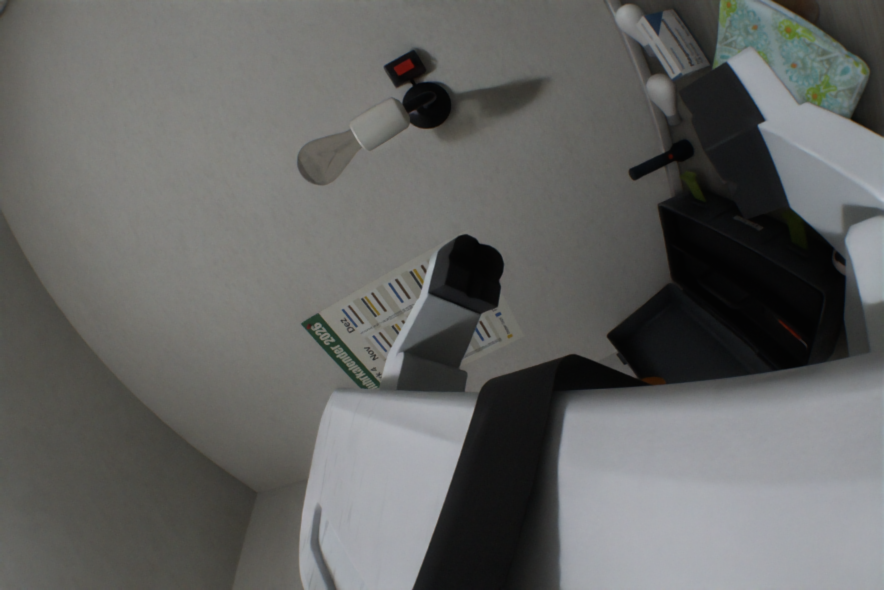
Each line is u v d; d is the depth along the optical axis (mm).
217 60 427
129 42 354
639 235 673
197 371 762
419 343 95
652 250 694
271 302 682
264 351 745
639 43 454
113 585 387
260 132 510
